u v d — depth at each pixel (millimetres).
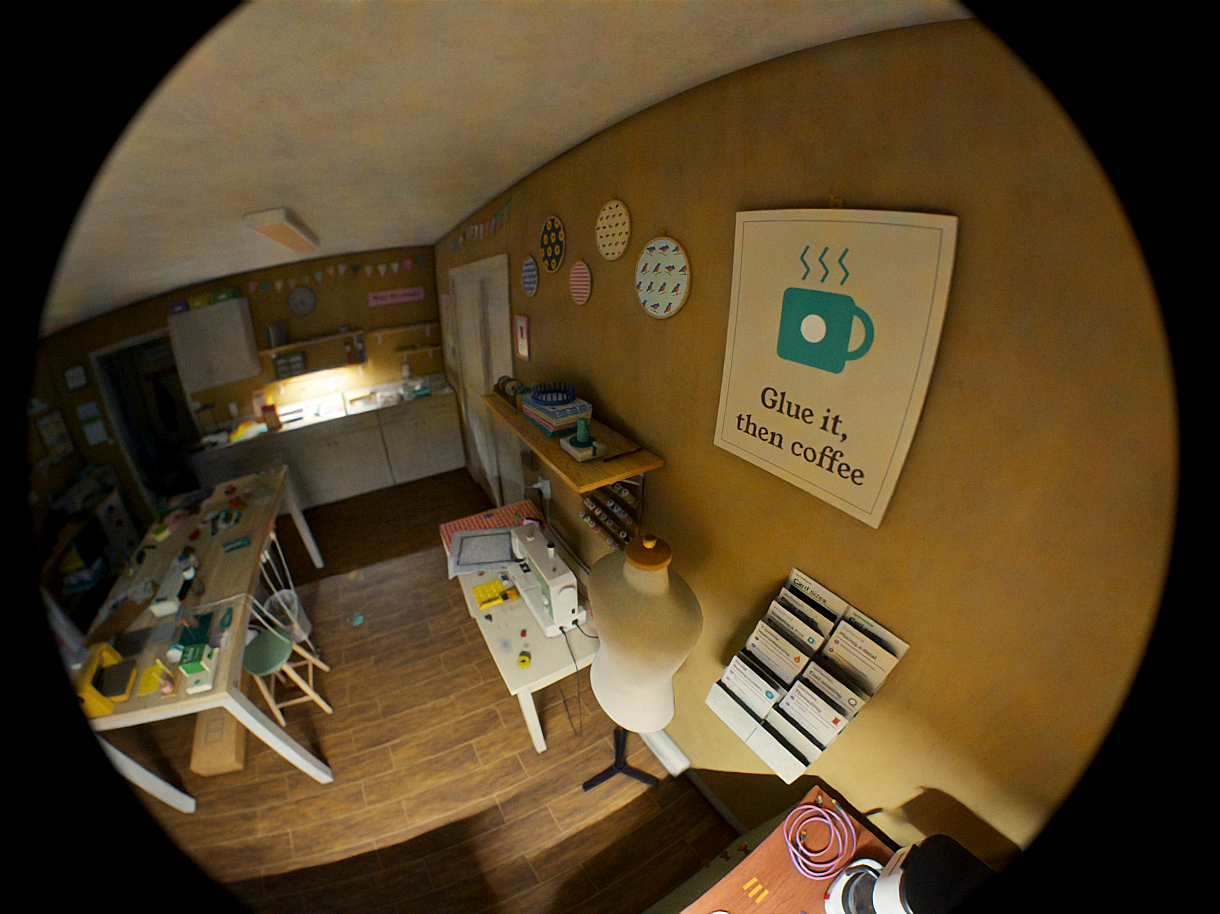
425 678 1777
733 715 745
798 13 291
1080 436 251
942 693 448
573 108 725
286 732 1286
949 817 389
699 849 1034
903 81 288
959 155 281
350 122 604
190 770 876
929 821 428
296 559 2505
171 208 636
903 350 442
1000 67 171
